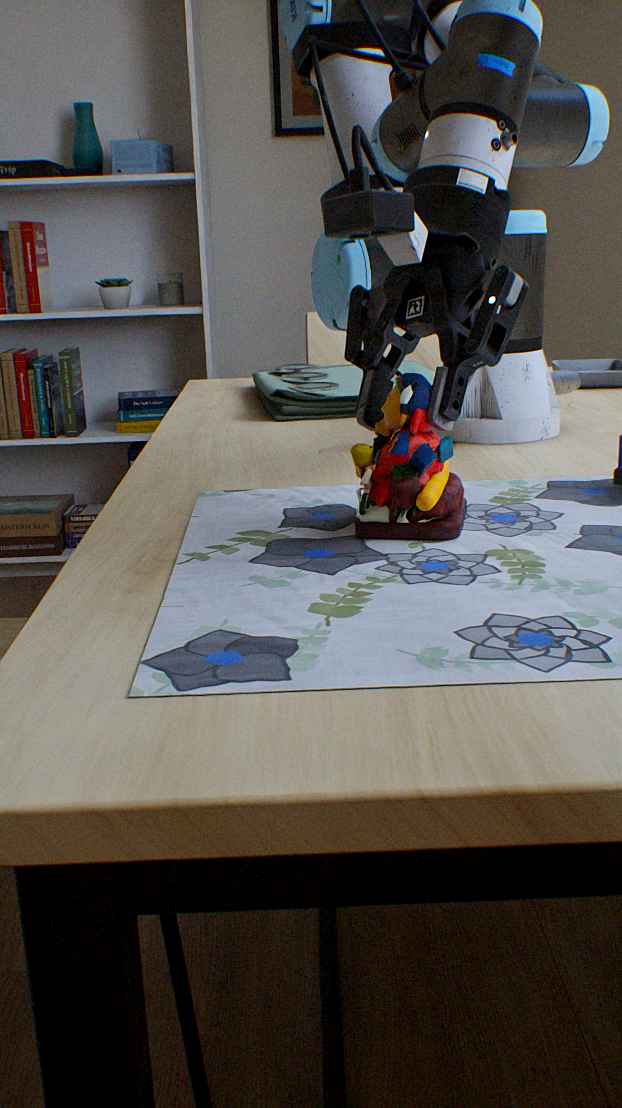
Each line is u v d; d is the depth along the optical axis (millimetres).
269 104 3023
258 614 548
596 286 2254
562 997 1341
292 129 3014
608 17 2103
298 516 738
